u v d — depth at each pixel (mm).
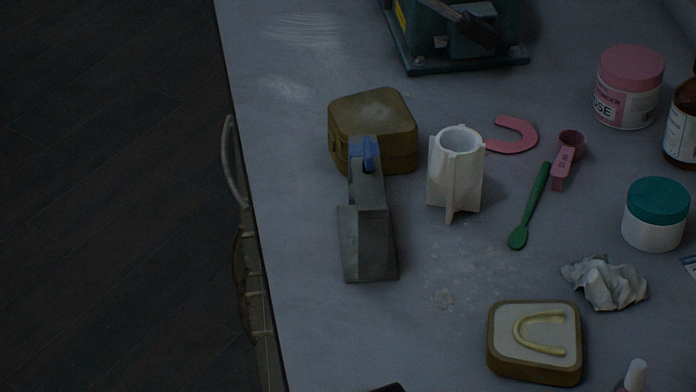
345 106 1445
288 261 1336
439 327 1259
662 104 1552
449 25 1560
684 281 1308
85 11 3332
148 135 2908
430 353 1232
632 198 1324
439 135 1342
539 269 1324
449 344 1241
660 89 1498
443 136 1350
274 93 1575
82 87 3060
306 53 1645
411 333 1253
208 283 2525
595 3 1737
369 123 1419
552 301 1249
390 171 1439
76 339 2408
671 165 1458
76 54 3173
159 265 2567
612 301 1272
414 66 1595
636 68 1477
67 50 3187
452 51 1567
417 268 1326
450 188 1342
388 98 1456
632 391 1131
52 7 3349
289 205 1407
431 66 1596
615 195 1417
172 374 2337
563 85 1585
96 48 3194
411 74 1596
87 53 3176
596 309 1268
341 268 1327
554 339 1210
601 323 1262
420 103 1557
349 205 1397
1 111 2985
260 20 1708
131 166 2820
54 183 2775
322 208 1403
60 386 2316
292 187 1432
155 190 2754
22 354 2379
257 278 1860
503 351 1198
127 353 2379
